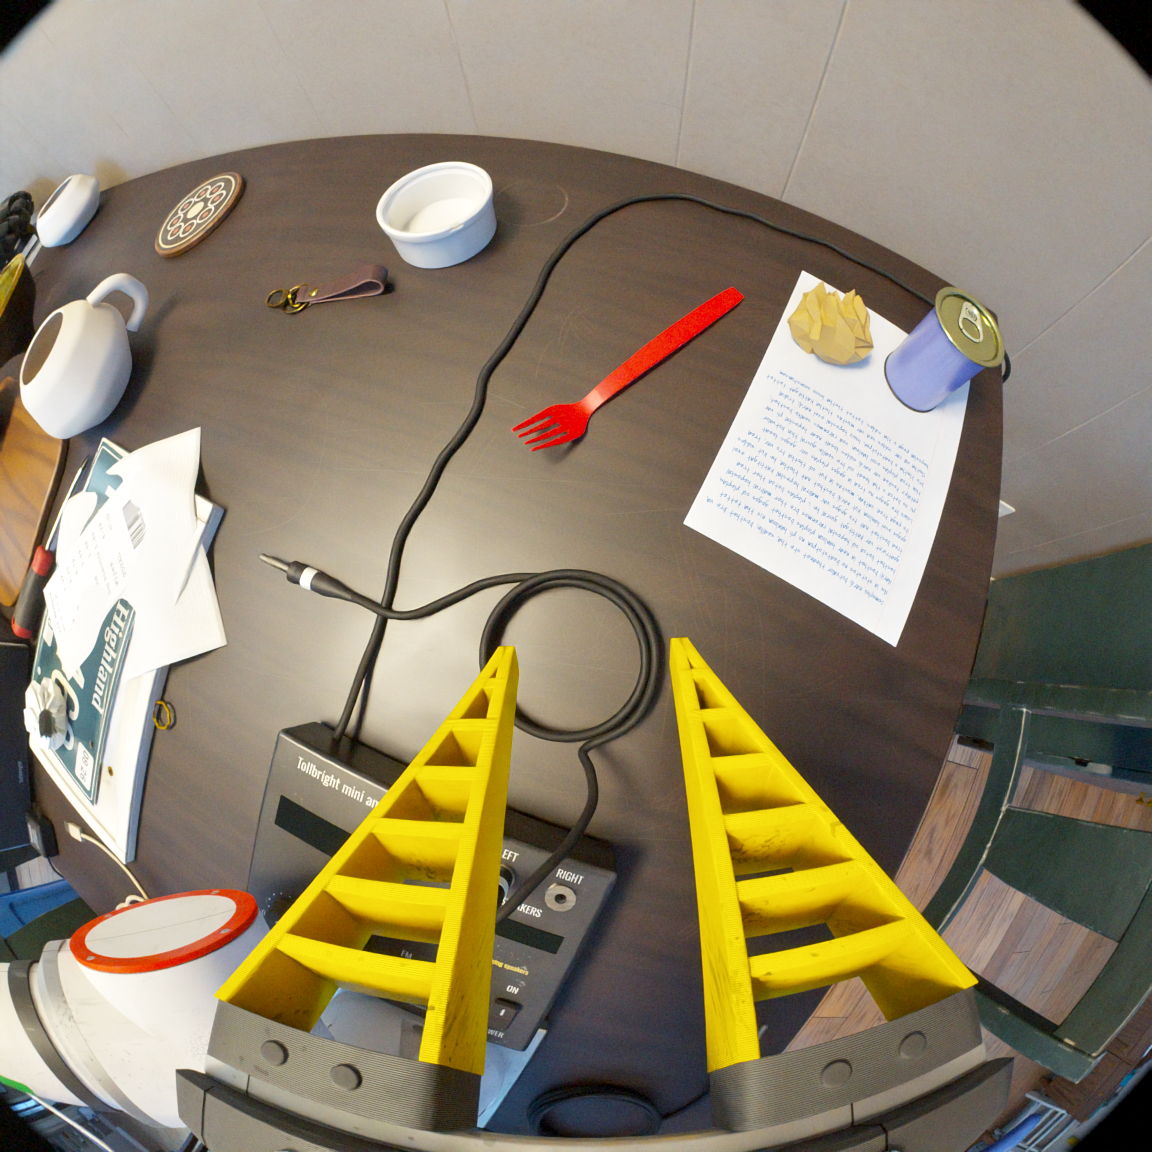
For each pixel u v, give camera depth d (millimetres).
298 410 359
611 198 368
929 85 173
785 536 326
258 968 57
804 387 338
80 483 372
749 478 332
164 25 156
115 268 415
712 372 343
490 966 79
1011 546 786
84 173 420
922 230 325
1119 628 493
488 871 87
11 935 230
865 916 66
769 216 359
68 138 295
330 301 370
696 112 315
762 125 302
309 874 265
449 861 89
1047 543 691
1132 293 189
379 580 338
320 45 275
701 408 340
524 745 320
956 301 249
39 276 453
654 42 249
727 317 348
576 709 321
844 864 69
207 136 408
